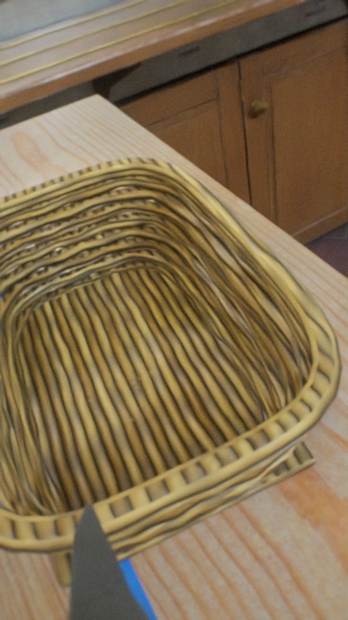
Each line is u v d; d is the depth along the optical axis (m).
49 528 0.165
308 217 1.455
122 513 0.166
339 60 1.206
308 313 0.214
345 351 0.290
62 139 0.548
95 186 0.336
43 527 0.166
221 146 1.176
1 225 0.325
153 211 0.338
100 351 0.311
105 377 0.296
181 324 0.316
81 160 0.506
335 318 0.309
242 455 0.173
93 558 0.092
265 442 0.175
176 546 0.229
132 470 0.251
